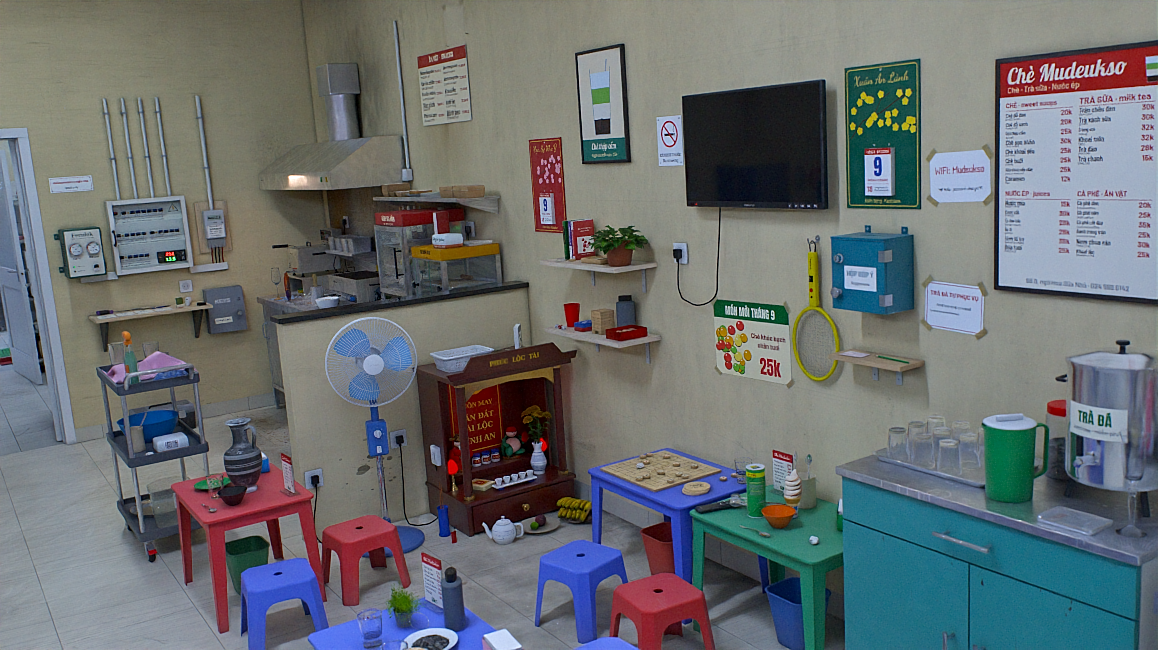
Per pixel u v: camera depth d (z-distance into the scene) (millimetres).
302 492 4158
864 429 3513
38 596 4433
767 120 3569
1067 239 2775
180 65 7052
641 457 4263
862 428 3520
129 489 5855
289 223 7597
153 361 4966
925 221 3172
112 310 6932
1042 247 2840
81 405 6945
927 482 2826
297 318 4638
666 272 4310
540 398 5209
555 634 3779
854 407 3537
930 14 3044
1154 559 2333
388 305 4878
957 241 3086
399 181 6324
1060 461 2760
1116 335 2716
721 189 3825
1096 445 2477
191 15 7055
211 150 7229
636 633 3746
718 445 4195
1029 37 2794
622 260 4289
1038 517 2503
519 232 5302
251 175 7403
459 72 5569
